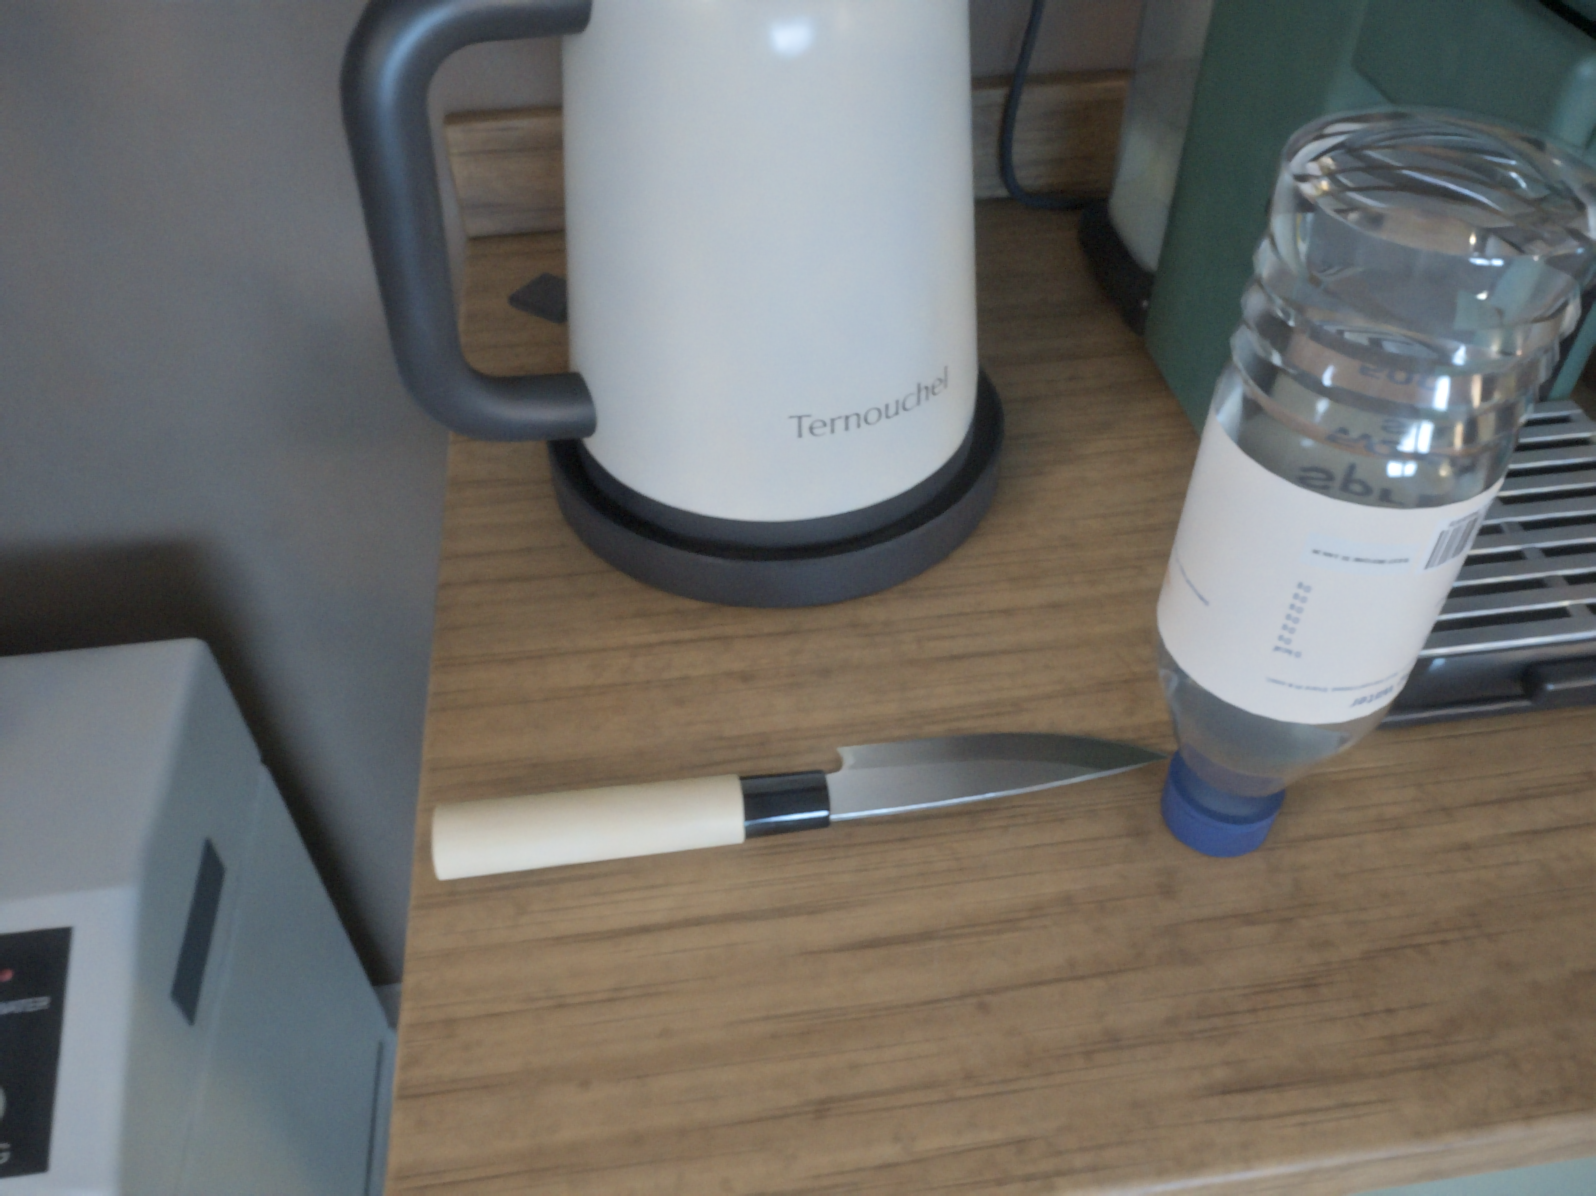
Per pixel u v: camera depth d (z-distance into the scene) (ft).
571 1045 1.134
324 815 3.217
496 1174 1.055
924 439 1.481
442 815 1.222
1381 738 1.375
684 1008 1.158
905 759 1.334
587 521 1.552
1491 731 1.381
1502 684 1.315
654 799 1.245
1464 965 1.184
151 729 2.096
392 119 1.175
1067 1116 1.086
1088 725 1.391
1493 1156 1.101
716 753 1.366
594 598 1.534
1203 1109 1.090
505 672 1.450
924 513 1.570
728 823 1.242
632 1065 1.120
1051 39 2.107
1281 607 0.969
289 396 2.370
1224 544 0.980
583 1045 1.134
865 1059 1.123
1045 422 1.777
